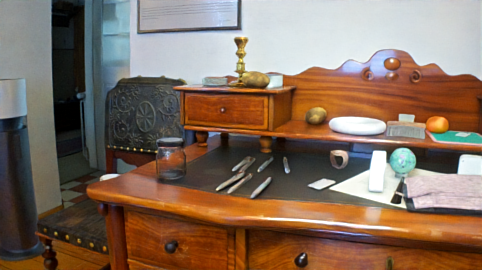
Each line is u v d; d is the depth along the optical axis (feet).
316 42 4.291
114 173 5.114
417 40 3.908
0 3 6.121
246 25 4.538
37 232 3.916
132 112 4.827
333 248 2.149
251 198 2.336
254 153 3.606
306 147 3.900
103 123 11.080
